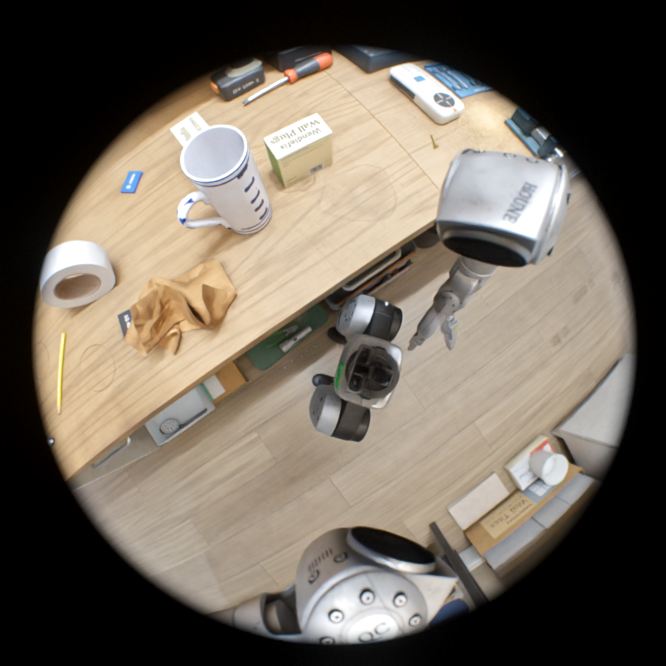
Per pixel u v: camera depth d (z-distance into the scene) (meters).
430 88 0.399
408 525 1.200
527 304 1.262
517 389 1.238
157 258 0.406
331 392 0.576
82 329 0.400
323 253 0.407
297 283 0.404
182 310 0.380
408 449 1.222
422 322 0.535
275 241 0.408
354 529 0.170
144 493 1.206
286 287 0.403
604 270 1.275
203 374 0.396
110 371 0.396
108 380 0.395
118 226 0.410
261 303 0.402
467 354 1.248
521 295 1.265
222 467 1.216
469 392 1.237
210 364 0.397
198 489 1.209
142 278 0.405
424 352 1.248
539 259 0.153
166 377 0.395
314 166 0.397
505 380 1.240
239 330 0.400
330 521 1.202
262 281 0.404
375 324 0.530
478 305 1.261
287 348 1.184
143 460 1.216
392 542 0.164
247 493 1.209
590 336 1.253
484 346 1.250
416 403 1.234
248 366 1.244
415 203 0.412
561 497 0.996
